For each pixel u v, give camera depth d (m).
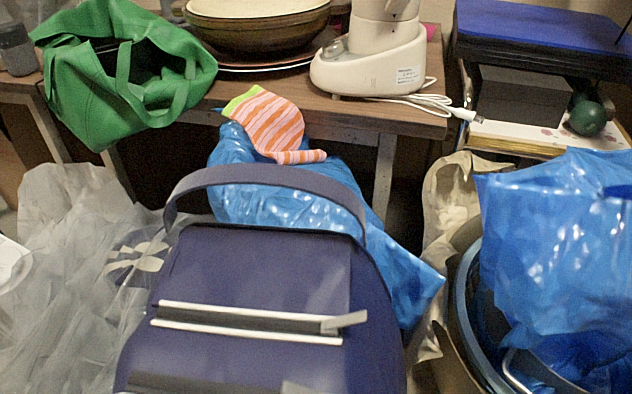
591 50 0.670
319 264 0.341
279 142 0.686
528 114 0.723
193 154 1.399
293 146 0.705
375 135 0.707
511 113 0.732
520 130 0.721
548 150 0.663
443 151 1.128
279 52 0.779
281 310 0.304
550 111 0.706
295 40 0.750
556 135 0.707
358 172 1.595
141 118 0.637
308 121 0.689
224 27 0.697
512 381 0.363
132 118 0.676
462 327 0.441
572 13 0.875
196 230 0.375
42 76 0.854
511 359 0.384
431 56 0.865
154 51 0.762
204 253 0.352
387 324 0.369
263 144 0.668
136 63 0.726
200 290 0.319
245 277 0.330
